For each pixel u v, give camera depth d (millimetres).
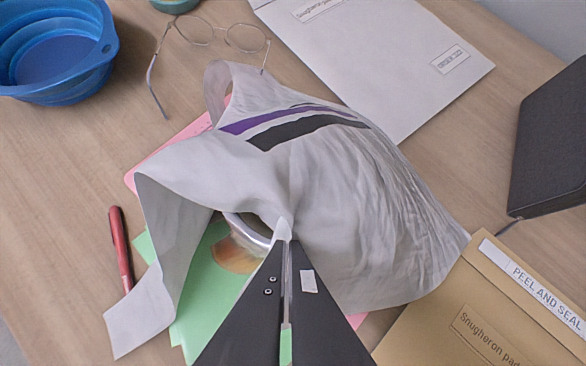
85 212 313
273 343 77
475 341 277
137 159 340
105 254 299
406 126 364
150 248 258
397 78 384
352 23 416
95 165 333
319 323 85
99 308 281
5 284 283
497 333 279
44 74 369
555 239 339
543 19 445
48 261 293
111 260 297
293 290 101
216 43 413
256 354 73
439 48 414
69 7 372
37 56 378
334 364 71
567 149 290
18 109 353
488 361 270
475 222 340
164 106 369
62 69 373
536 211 311
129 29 411
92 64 310
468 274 301
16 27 366
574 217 351
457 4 479
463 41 423
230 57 405
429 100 378
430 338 274
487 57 439
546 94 355
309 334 80
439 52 410
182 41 410
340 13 422
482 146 380
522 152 355
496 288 304
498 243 321
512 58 442
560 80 341
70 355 265
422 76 390
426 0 477
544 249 334
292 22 411
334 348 76
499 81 423
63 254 296
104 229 308
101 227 309
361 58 393
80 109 359
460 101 405
